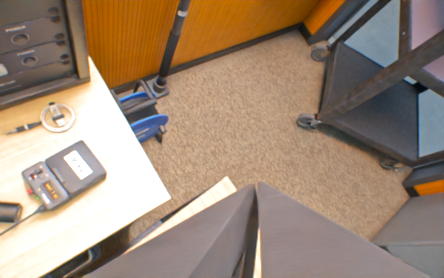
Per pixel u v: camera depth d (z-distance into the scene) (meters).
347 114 1.554
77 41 0.379
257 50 1.730
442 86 1.116
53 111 0.427
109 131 0.467
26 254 0.377
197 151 1.379
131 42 1.044
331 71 1.621
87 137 0.452
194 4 1.052
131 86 1.327
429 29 1.213
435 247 1.258
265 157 1.508
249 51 1.704
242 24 1.420
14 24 0.318
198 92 1.486
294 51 1.844
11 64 0.366
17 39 0.332
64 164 0.402
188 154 1.358
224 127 1.476
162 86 1.322
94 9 0.811
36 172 0.382
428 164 1.795
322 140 1.689
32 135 0.425
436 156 1.511
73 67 0.441
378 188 1.728
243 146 1.481
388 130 1.634
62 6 0.332
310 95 1.770
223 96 1.535
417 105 1.803
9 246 0.374
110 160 0.453
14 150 0.410
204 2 1.076
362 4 1.697
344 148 1.732
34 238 0.386
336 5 1.655
